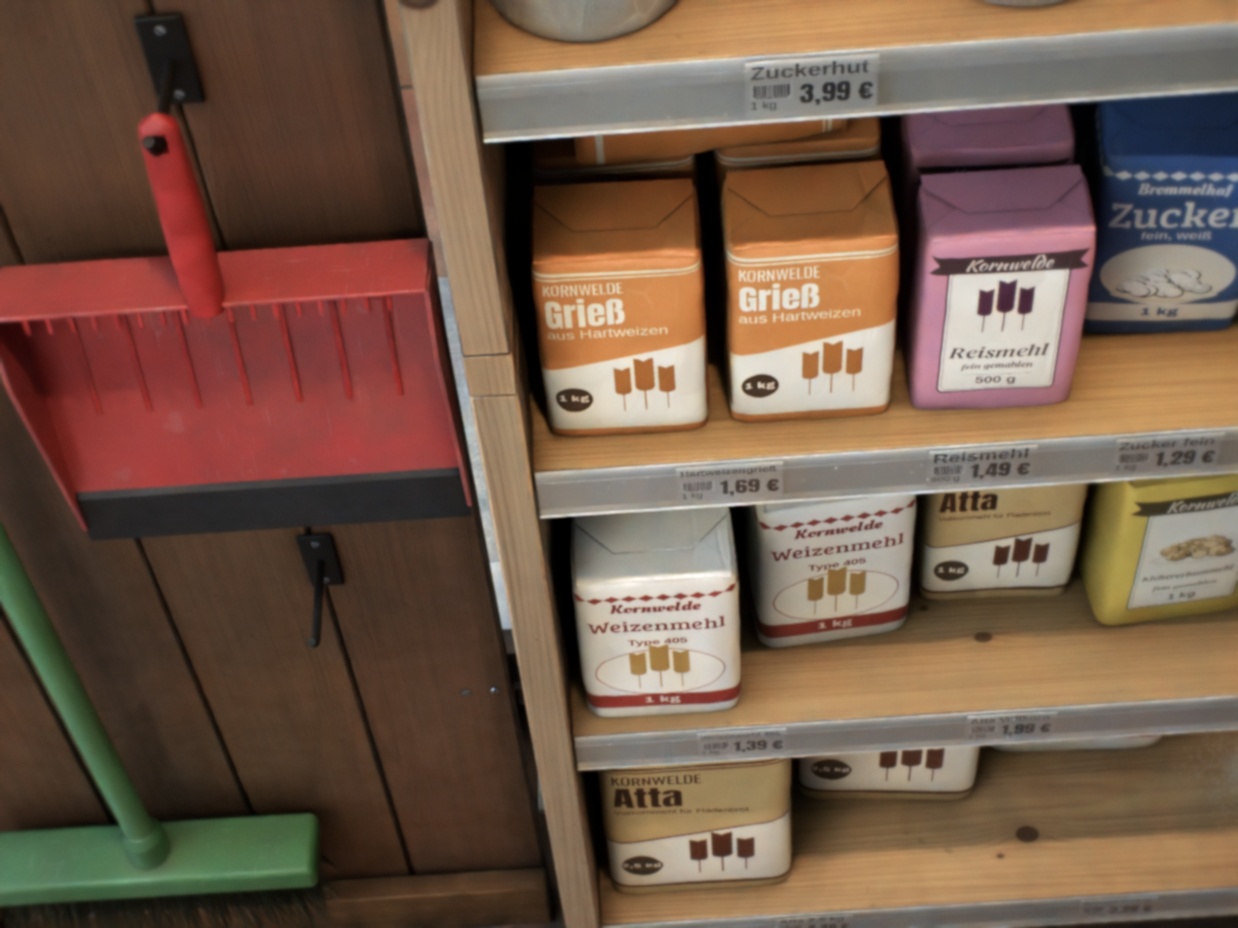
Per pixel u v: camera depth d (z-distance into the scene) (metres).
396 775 1.707
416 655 1.564
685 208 1.179
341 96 1.119
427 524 1.432
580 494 1.285
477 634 1.544
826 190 1.180
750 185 1.185
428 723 1.643
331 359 1.223
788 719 1.519
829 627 1.539
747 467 1.266
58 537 1.427
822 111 1.036
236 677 1.578
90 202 1.175
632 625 1.429
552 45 1.023
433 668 1.579
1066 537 1.506
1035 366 1.240
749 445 1.270
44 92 1.109
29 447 1.348
